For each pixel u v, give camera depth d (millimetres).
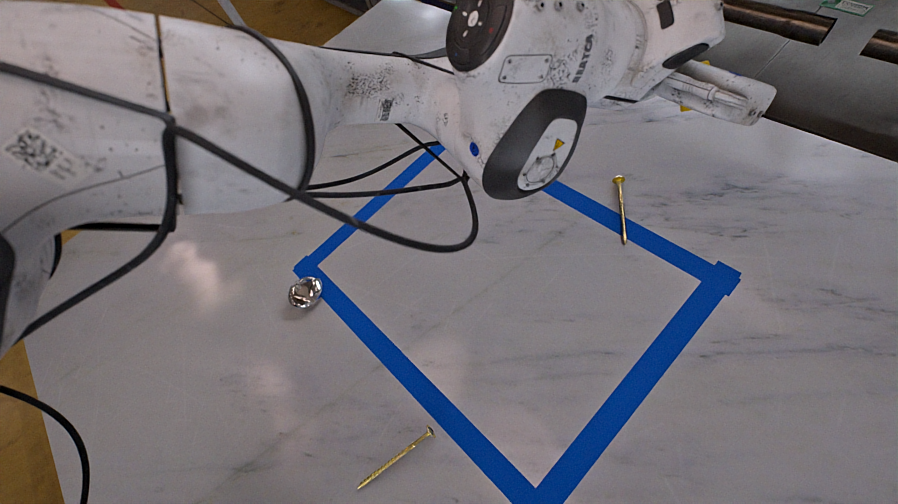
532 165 336
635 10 324
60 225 203
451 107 367
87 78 177
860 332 530
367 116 369
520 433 564
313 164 254
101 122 181
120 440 703
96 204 202
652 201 696
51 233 204
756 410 514
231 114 206
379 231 214
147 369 765
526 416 573
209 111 201
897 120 740
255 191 237
